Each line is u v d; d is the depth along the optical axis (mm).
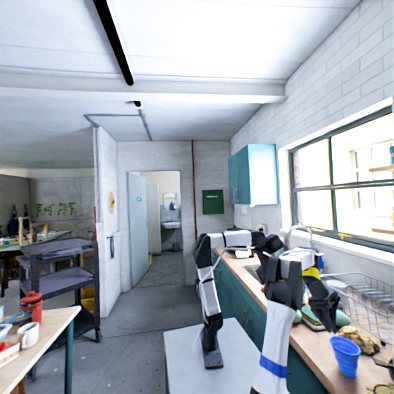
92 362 1889
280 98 1786
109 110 2216
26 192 5330
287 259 599
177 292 3164
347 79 1199
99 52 1370
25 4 1062
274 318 527
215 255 2453
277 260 594
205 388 650
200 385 660
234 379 675
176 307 2725
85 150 3825
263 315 1160
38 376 1803
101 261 2591
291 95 1730
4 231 4638
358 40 1135
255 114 2463
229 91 1754
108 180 2857
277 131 1978
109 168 2927
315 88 1450
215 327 781
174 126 2788
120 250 3292
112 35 1161
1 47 1332
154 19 1141
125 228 3312
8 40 1277
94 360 1910
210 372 704
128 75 1523
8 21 1155
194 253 835
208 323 786
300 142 1715
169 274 3936
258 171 1990
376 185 1153
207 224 3479
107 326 2395
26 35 1241
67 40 1272
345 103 1214
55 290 1926
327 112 1349
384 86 1007
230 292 1842
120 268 3284
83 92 1560
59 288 1965
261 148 2001
